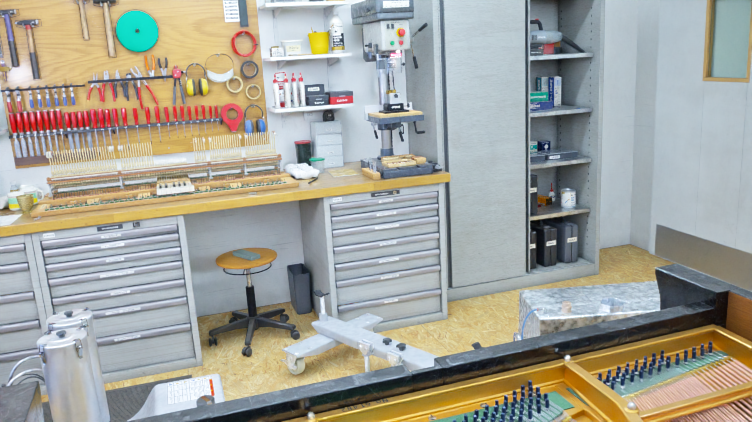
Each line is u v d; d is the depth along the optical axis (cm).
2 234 307.8
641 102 492.3
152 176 368.6
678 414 112.4
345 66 421.4
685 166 449.7
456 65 394.0
